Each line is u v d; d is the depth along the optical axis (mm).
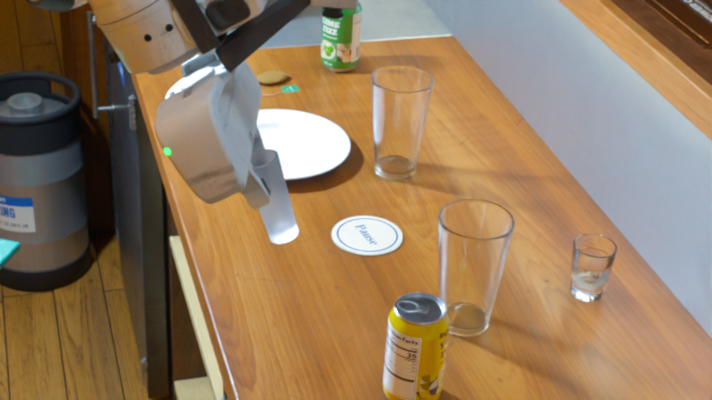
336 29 1989
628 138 1611
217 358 1421
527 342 1436
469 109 1948
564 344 1437
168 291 2338
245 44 957
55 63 3835
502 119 1924
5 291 2798
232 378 1351
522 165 1800
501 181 1757
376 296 1498
